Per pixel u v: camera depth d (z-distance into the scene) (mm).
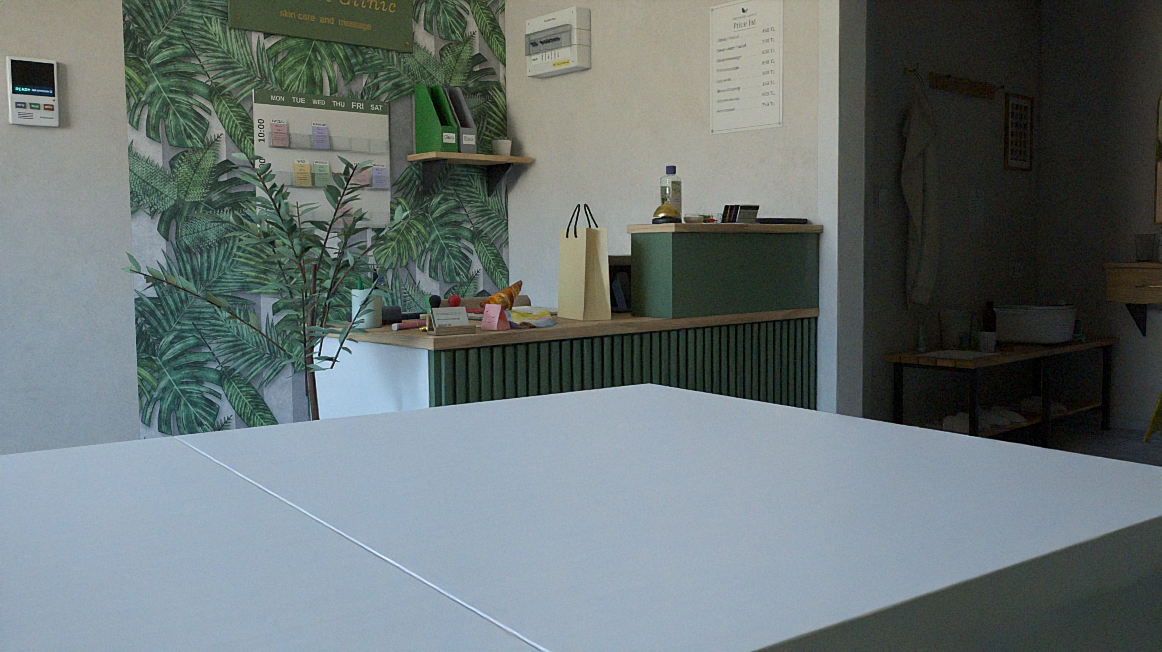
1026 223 5321
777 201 3209
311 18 3614
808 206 3122
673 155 3532
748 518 672
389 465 848
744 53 3271
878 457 860
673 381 2690
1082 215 5219
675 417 1071
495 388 2301
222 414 3481
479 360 2279
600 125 3801
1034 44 5288
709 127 3403
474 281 4155
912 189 4408
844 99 3028
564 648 458
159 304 3324
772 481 777
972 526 648
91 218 3175
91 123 3163
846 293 3081
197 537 641
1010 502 707
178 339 3370
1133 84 5003
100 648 463
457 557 594
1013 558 581
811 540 621
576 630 479
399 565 581
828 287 3069
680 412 1103
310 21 3612
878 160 4377
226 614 505
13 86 2994
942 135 4719
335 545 621
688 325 2710
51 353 3117
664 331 2661
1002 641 618
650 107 3602
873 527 648
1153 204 4965
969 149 4891
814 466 828
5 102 3003
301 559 593
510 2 4165
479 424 1041
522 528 654
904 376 4596
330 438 972
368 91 3794
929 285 4435
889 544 611
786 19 3146
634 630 478
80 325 3168
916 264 4427
